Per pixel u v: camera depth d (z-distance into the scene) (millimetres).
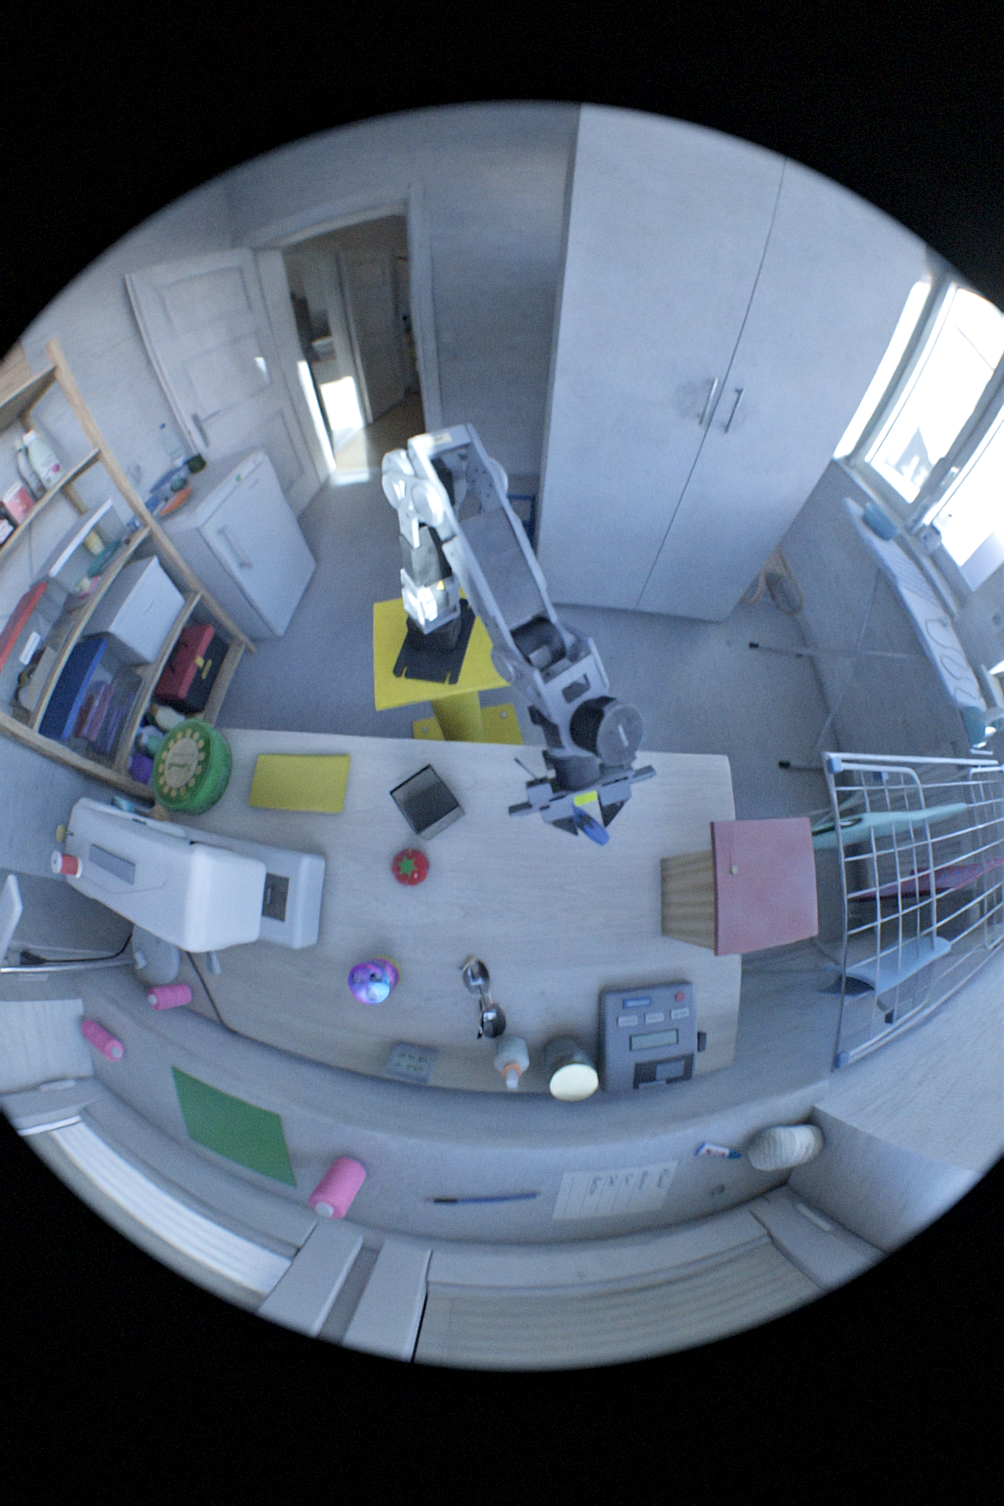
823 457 749
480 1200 194
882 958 394
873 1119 135
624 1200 194
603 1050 398
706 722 1506
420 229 569
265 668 1542
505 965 485
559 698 354
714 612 1607
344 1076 388
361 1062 401
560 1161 231
